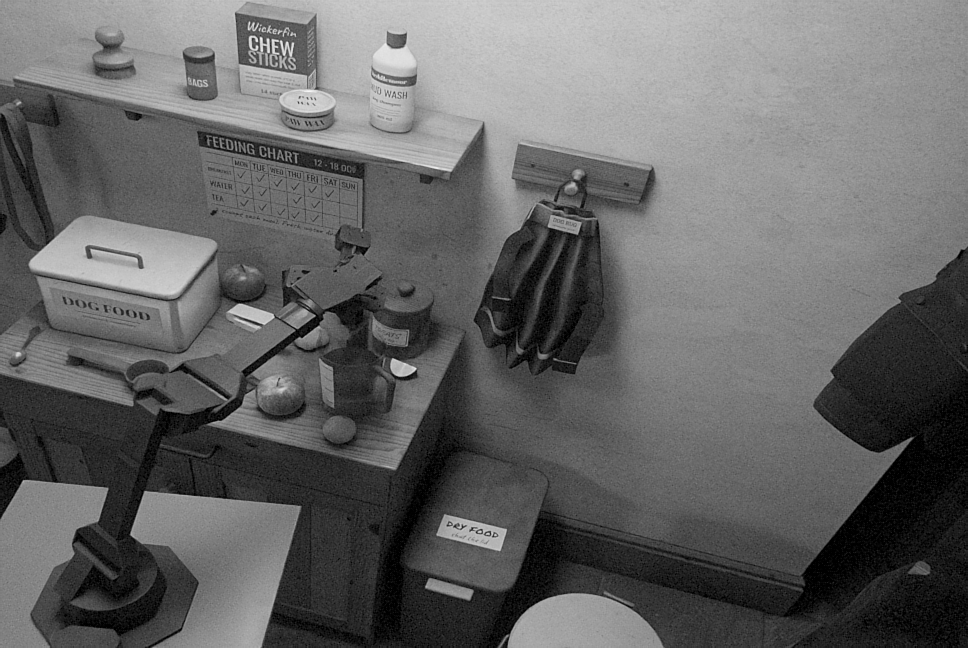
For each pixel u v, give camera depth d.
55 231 1.956
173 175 1.758
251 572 1.426
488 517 1.950
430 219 1.679
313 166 1.654
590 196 1.558
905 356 1.180
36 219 1.943
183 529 1.474
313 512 1.746
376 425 1.608
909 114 1.325
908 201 1.424
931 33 1.239
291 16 1.391
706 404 1.851
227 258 1.887
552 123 1.475
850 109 1.341
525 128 1.494
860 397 1.222
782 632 2.267
